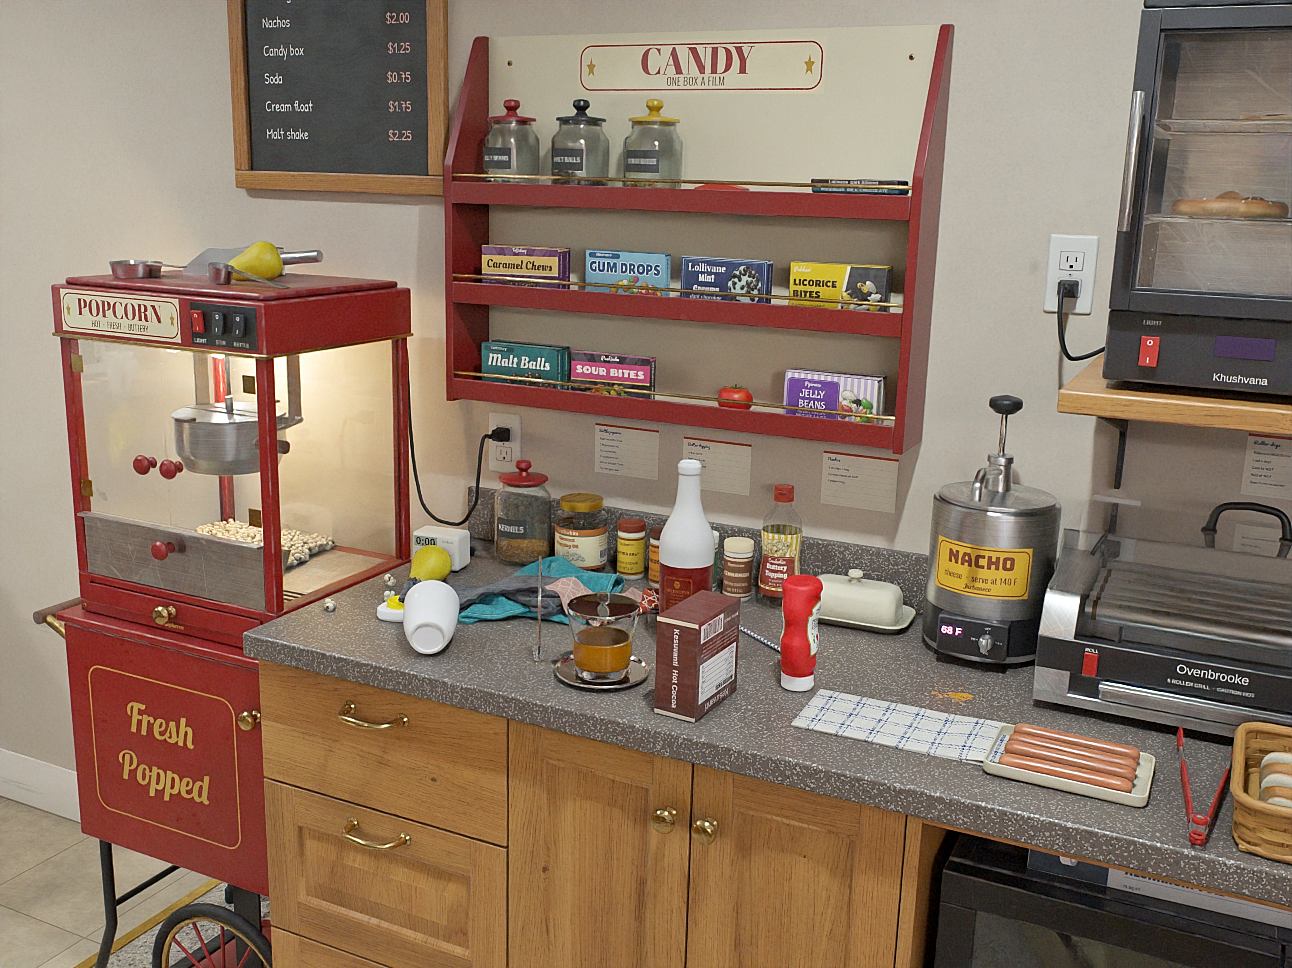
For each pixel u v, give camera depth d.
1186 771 1.466
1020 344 1.913
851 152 1.958
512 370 2.204
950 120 1.894
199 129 2.533
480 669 1.772
